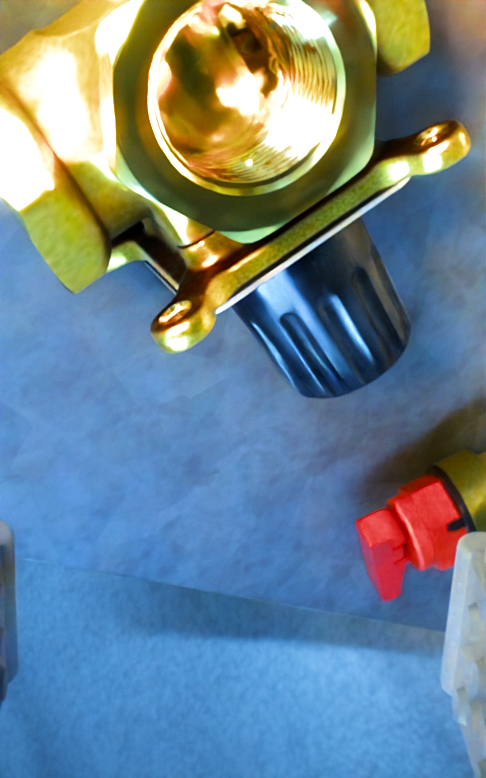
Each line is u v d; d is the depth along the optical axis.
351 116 0.216
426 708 0.651
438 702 0.646
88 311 0.299
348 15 0.211
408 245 0.334
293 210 0.217
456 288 0.351
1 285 0.285
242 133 0.239
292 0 0.207
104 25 0.203
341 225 0.240
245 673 0.757
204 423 0.334
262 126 0.237
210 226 0.214
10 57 0.234
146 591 0.850
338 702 0.696
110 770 0.828
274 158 0.224
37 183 0.221
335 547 0.384
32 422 0.308
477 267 0.350
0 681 0.102
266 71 0.241
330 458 0.363
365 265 0.258
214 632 0.788
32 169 0.221
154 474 0.335
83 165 0.227
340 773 0.682
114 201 0.233
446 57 0.308
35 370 0.301
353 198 0.240
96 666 0.869
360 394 0.355
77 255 0.234
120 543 0.342
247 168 0.226
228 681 0.767
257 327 0.264
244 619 0.771
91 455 0.322
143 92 0.204
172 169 0.209
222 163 0.231
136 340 0.310
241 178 0.219
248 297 0.256
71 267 0.235
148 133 0.206
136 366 0.314
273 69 0.238
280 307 0.255
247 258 0.237
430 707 0.649
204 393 0.329
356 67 0.214
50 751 0.882
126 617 0.859
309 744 0.704
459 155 0.233
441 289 0.348
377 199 0.241
